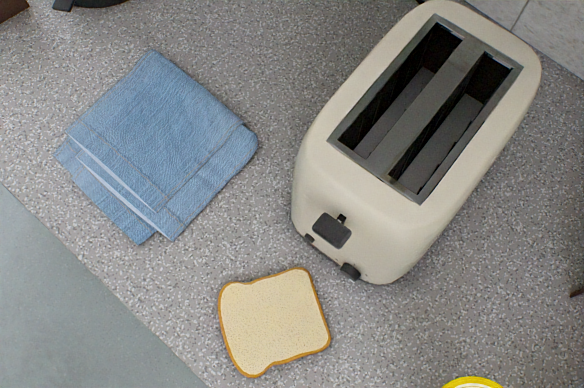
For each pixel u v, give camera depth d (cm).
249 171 71.0
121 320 153.8
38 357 150.1
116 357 150.4
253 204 69.4
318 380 62.3
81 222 68.3
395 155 51.0
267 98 74.7
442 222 50.4
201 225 68.4
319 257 67.2
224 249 67.4
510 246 68.0
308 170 51.5
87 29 78.1
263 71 76.1
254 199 69.7
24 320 153.5
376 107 57.4
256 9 79.6
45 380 148.1
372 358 63.2
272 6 79.8
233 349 62.1
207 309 64.9
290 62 76.6
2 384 147.6
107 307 155.0
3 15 77.5
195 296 65.4
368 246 54.2
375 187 50.0
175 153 70.6
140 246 67.4
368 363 63.0
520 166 71.7
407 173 58.1
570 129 73.6
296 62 76.7
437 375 62.7
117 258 66.8
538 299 65.8
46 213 68.7
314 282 66.1
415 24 56.1
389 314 65.0
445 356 63.4
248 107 74.1
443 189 50.0
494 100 53.1
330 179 50.3
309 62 76.7
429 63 62.1
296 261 67.0
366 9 79.9
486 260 67.3
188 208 68.5
